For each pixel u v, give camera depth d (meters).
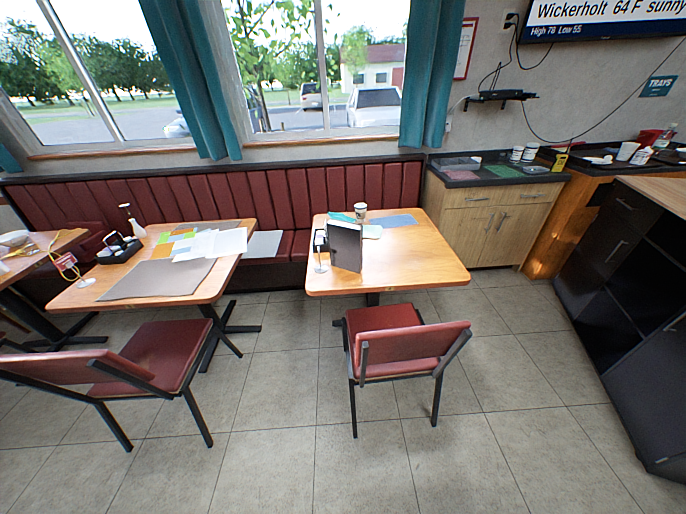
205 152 1.764
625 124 1.861
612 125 1.860
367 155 1.899
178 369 1.082
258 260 1.790
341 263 1.134
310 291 1.043
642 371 1.107
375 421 1.272
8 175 1.849
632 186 1.308
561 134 1.880
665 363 1.017
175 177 1.836
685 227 1.138
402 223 1.485
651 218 1.187
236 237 1.438
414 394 1.372
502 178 1.606
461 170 1.766
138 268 1.225
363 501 1.032
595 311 1.525
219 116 1.541
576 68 1.632
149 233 1.530
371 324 1.235
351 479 1.091
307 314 1.883
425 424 1.251
